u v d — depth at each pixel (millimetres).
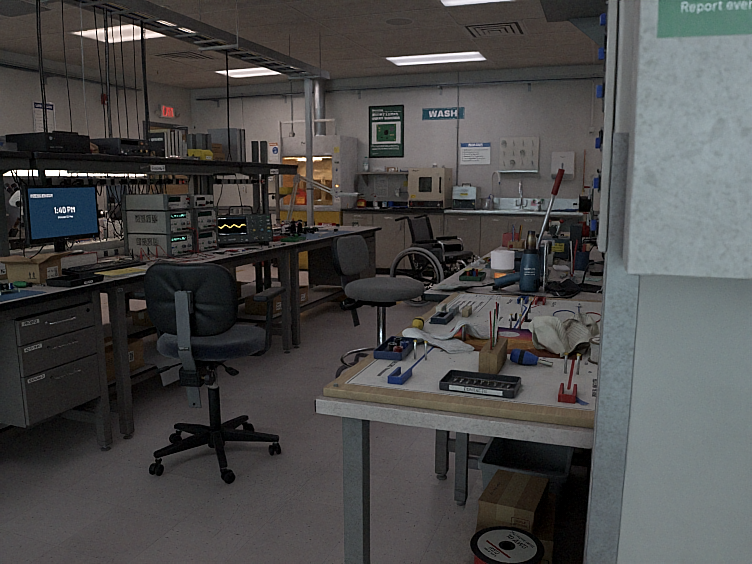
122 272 2953
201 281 2467
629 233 561
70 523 2248
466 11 5370
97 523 2252
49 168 2964
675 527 710
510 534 1453
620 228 679
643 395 700
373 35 6268
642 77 536
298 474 2664
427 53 7146
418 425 1162
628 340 695
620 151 667
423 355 1474
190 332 2484
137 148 3544
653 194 549
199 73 8346
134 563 2013
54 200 3114
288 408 3455
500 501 1608
